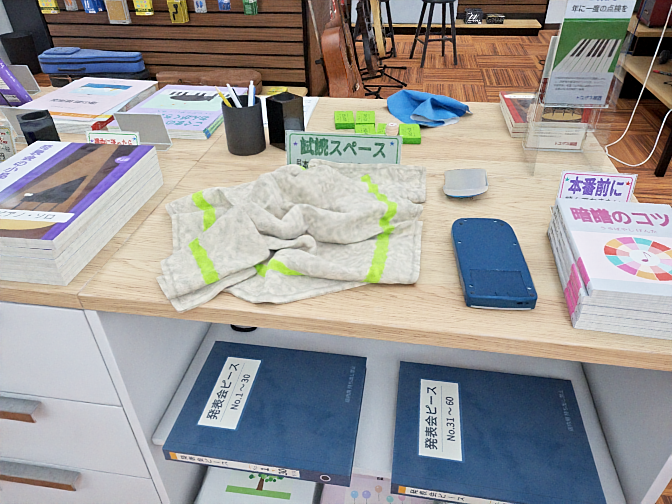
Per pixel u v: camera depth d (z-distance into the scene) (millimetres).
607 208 693
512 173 923
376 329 607
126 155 847
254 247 667
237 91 1292
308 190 791
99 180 772
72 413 831
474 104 1236
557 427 823
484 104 1234
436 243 740
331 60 2328
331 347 1022
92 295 659
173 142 1078
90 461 915
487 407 857
